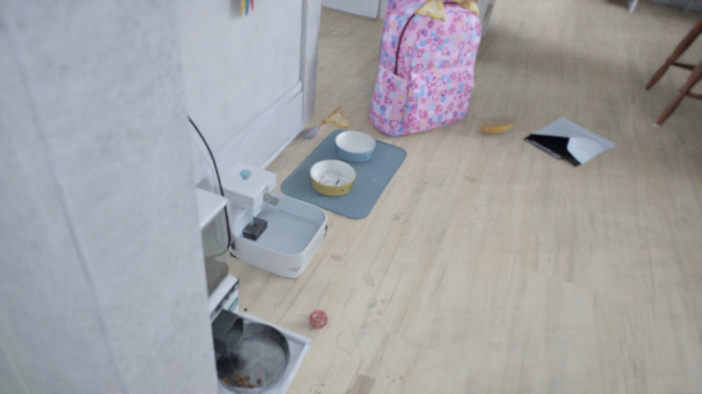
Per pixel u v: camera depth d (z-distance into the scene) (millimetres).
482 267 1250
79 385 470
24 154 303
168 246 472
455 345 1054
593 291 1225
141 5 348
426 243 1299
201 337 601
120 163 376
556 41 2703
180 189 463
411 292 1159
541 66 2386
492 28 2763
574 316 1154
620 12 3317
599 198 1550
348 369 982
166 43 384
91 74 325
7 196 331
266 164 1481
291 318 1064
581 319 1149
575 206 1502
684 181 1685
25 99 292
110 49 334
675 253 1376
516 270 1255
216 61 1129
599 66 2470
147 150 401
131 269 429
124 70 351
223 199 849
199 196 848
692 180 1696
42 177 320
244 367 939
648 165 1745
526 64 2386
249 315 1022
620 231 1428
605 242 1381
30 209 329
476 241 1327
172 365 552
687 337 1141
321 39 2358
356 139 1635
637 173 1694
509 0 3259
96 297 401
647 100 2198
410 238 1308
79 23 305
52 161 322
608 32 2934
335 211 1350
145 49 365
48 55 291
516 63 2382
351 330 1056
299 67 1572
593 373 1036
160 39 377
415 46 1531
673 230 1459
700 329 1164
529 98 2082
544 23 2940
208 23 1058
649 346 1108
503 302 1165
